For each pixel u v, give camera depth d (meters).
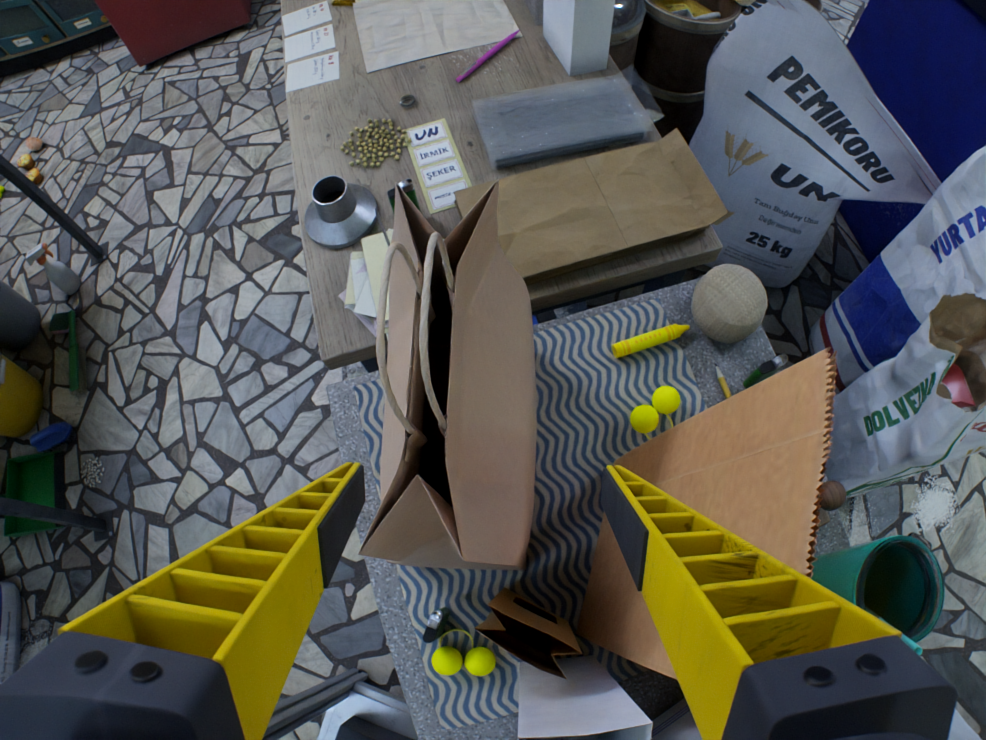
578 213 0.677
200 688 0.061
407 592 0.549
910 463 0.773
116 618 0.076
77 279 1.651
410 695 0.509
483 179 0.732
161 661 0.064
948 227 0.855
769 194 1.217
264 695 0.080
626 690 0.505
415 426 0.338
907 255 0.999
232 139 1.866
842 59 0.924
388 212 0.718
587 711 0.310
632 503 0.139
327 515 0.128
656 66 1.423
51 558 1.322
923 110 1.167
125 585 1.300
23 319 1.529
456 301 0.348
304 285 1.622
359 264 0.657
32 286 1.683
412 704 0.506
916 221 0.960
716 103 1.116
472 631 0.533
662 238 0.669
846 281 1.581
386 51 0.838
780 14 0.907
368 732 0.987
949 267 0.867
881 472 0.854
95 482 1.411
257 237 1.694
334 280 0.684
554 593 0.542
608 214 0.675
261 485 1.409
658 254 0.684
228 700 0.067
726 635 0.078
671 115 1.565
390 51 0.837
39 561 1.318
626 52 1.301
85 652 0.063
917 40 1.103
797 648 0.084
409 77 0.813
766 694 0.063
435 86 0.802
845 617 0.081
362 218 0.698
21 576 1.302
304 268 1.643
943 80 1.075
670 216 0.673
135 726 0.056
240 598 0.092
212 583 0.091
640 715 0.281
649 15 1.294
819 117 1.045
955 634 1.178
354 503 0.155
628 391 0.620
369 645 1.257
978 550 1.254
